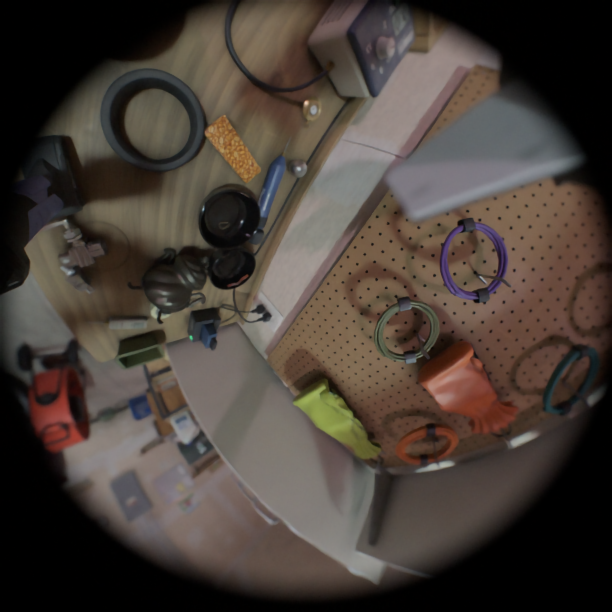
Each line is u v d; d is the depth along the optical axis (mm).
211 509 912
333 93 174
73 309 120
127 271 183
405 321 248
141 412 1410
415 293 232
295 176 281
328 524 178
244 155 192
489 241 145
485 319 163
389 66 96
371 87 127
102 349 198
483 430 123
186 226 225
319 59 100
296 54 91
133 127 71
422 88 126
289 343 437
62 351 429
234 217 275
